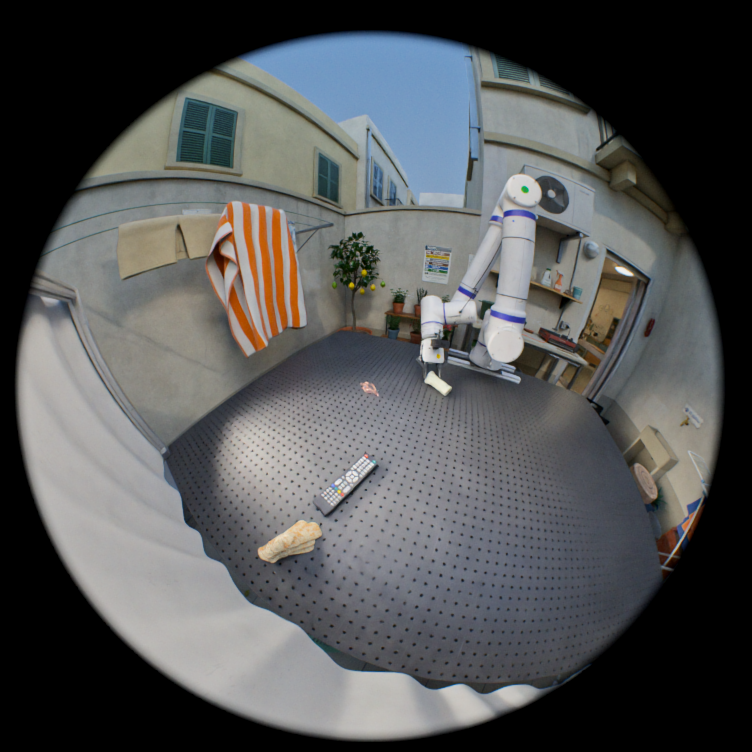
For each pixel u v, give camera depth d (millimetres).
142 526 96
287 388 708
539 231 940
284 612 149
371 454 473
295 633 110
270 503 336
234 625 67
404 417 593
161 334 598
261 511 315
